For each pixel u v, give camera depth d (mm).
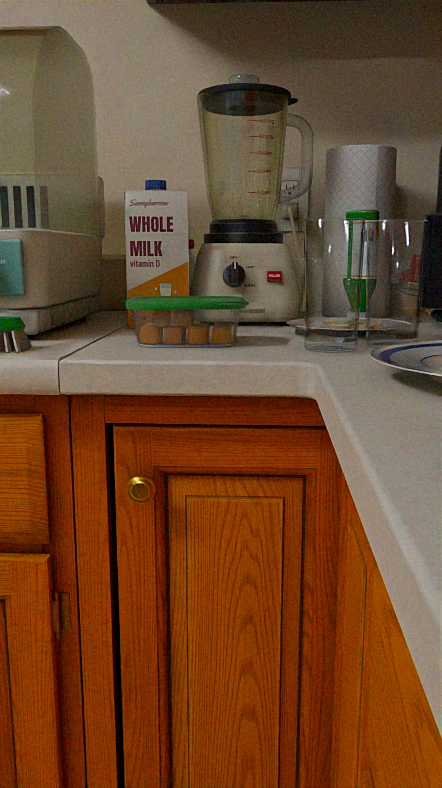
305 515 781
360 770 593
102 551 792
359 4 1217
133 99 1269
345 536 740
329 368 659
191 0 1224
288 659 815
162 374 711
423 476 339
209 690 822
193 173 1289
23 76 1271
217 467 767
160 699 830
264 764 839
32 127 1288
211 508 776
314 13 1223
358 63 1236
